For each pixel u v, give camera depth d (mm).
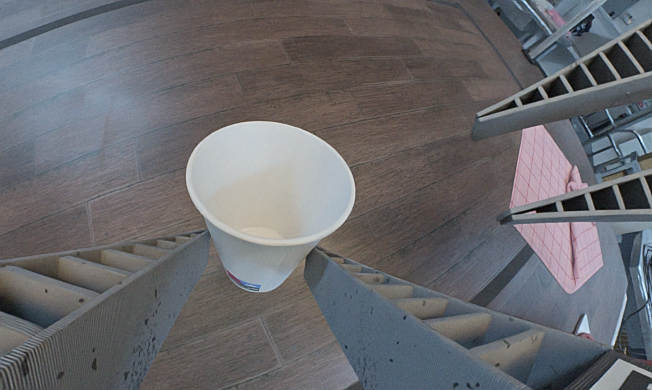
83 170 180
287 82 268
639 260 509
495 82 420
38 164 165
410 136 292
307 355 190
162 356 158
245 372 173
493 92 402
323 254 95
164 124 216
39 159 167
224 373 168
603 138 2229
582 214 51
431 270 246
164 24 251
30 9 200
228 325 182
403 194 263
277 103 256
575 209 58
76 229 165
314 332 198
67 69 199
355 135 269
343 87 287
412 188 269
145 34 240
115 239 175
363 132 273
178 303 61
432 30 407
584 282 339
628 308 615
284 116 253
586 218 54
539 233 321
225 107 239
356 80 297
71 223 164
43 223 154
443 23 437
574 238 346
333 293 76
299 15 313
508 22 2660
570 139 499
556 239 336
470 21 501
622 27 1536
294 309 200
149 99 219
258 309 193
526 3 1022
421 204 266
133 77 220
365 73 306
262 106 250
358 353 52
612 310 364
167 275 50
